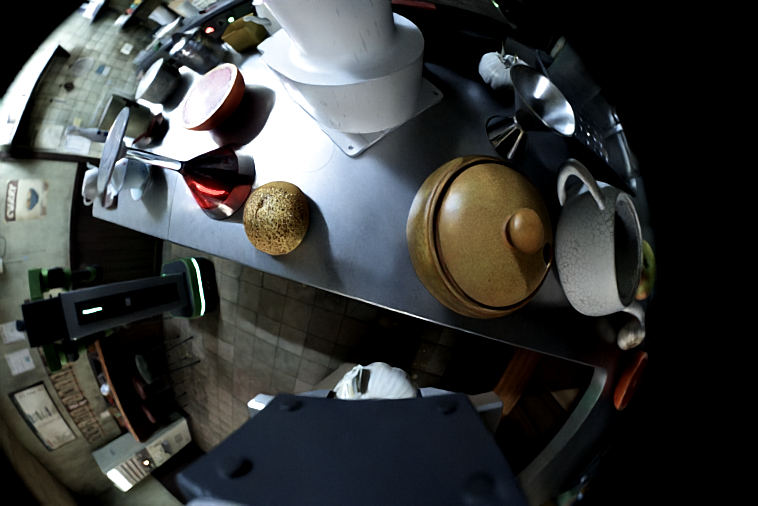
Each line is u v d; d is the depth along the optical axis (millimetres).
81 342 694
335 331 1227
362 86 96
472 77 102
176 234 282
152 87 219
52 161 526
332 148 178
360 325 1162
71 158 671
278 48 106
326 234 192
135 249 1550
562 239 78
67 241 873
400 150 154
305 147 187
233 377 1657
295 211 173
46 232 666
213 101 176
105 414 1183
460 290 99
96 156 884
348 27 58
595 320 70
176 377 2145
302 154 190
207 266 1483
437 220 99
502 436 320
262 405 80
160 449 1662
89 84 460
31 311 347
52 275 549
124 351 1567
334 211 186
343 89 101
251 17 108
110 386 1151
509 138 94
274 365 1448
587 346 76
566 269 77
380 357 1137
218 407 1865
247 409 1668
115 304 829
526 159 101
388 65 82
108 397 1315
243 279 1445
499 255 74
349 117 136
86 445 863
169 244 1784
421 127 142
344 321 1196
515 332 129
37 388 509
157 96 248
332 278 196
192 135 250
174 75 234
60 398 738
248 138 212
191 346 1853
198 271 1395
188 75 250
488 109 107
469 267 86
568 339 95
